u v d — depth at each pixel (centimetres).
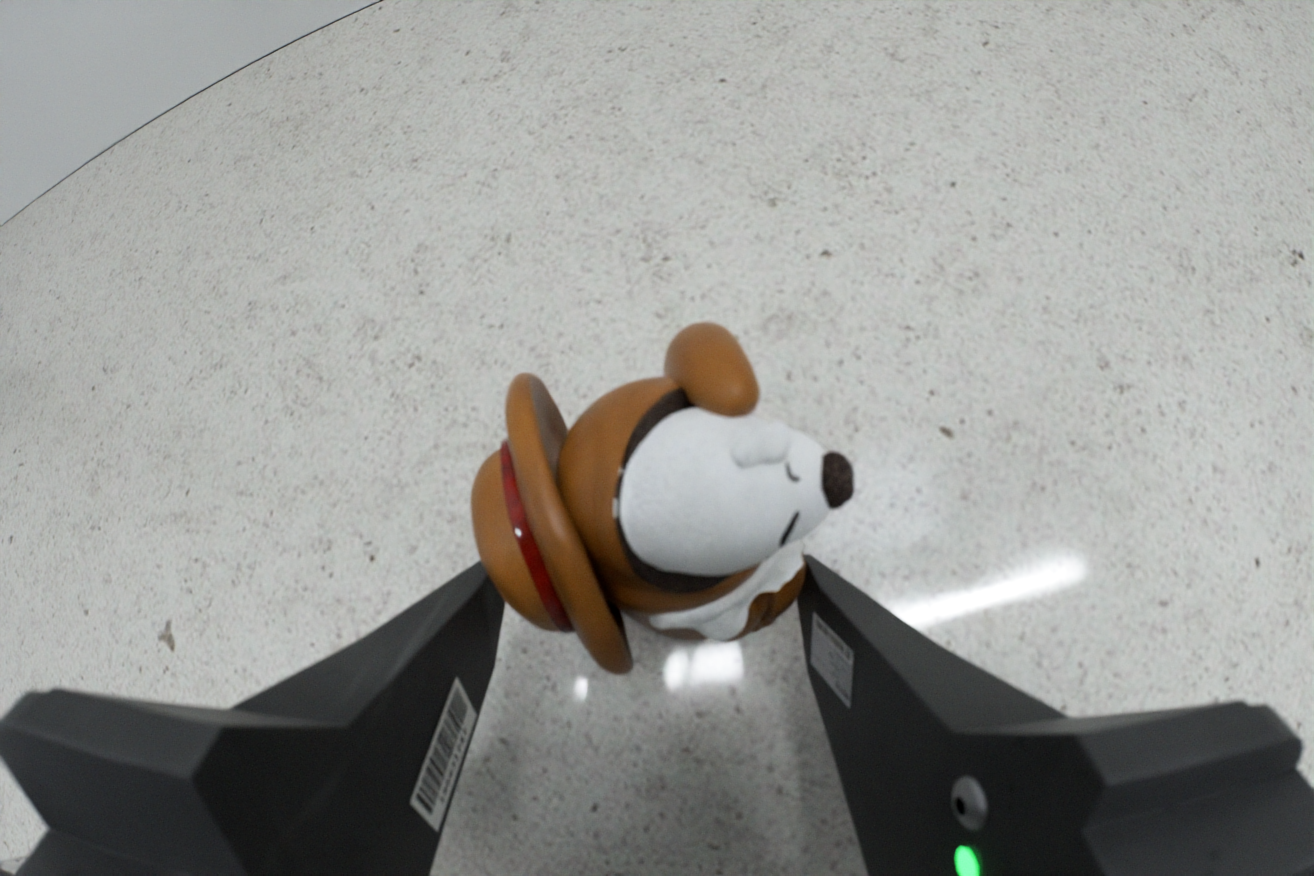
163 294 21.0
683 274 17.3
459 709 9.6
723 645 14.4
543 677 14.8
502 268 18.3
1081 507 13.8
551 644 15.0
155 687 16.4
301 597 16.4
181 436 18.8
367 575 16.3
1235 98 16.1
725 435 7.8
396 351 18.1
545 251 18.2
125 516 18.4
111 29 19.9
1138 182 15.9
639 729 14.1
